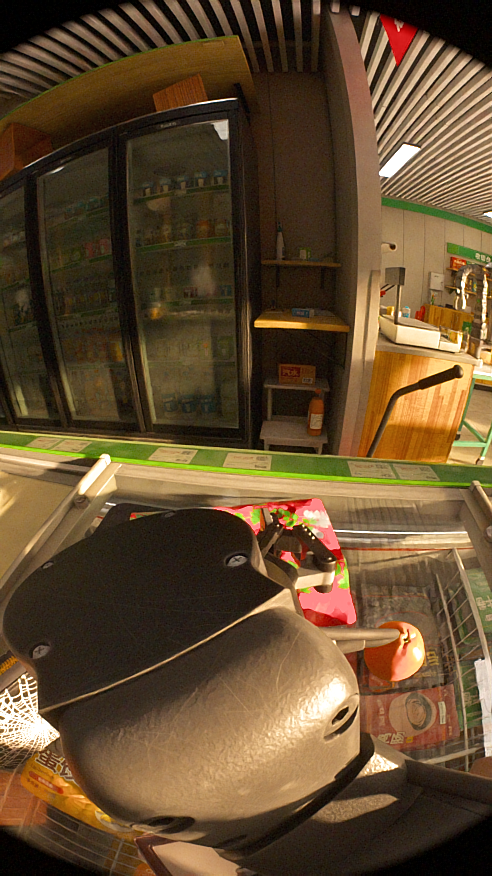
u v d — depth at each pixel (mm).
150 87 786
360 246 1031
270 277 1822
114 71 563
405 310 1937
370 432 1522
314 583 171
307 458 534
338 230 1483
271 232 1655
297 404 2271
